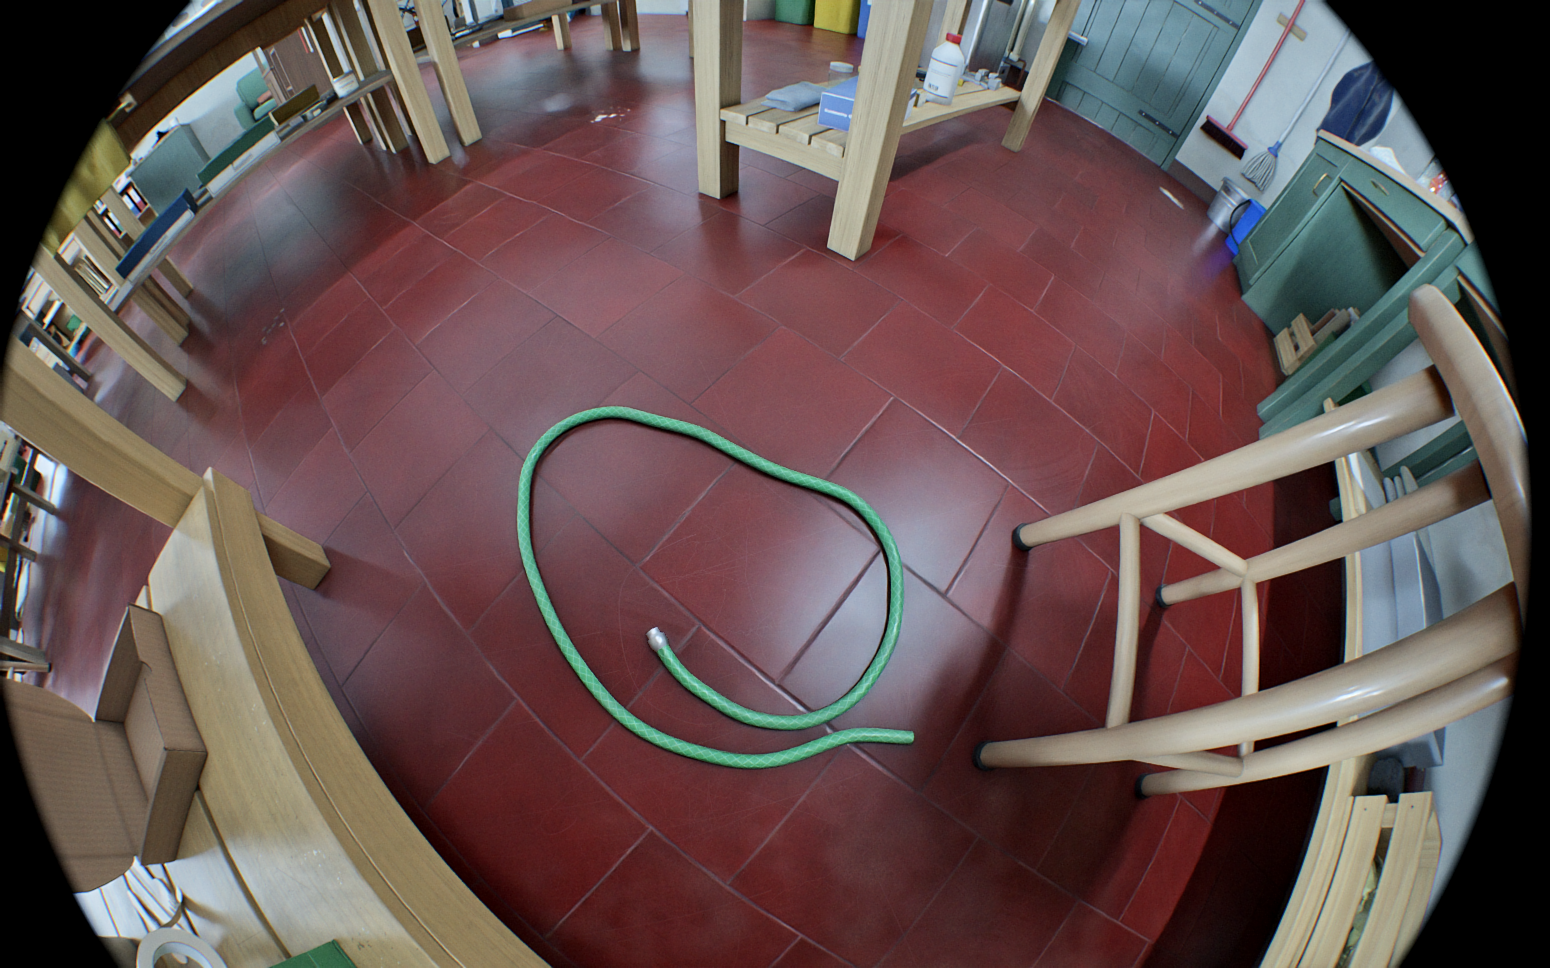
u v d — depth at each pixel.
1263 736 0.155
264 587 0.278
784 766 0.433
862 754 0.440
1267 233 0.790
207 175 0.370
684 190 0.791
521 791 0.404
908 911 0.374
